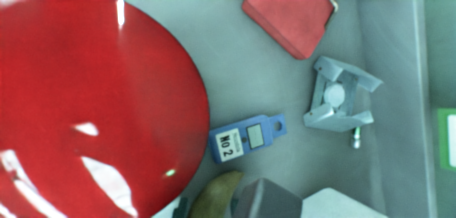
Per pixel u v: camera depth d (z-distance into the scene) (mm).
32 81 111
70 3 119
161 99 138
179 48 146
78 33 118
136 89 130
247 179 263
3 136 110
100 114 122
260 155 265
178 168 153
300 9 226
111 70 123
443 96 252
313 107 264
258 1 209
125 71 127
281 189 82
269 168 273
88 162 124
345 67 245
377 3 258
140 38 132
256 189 80
